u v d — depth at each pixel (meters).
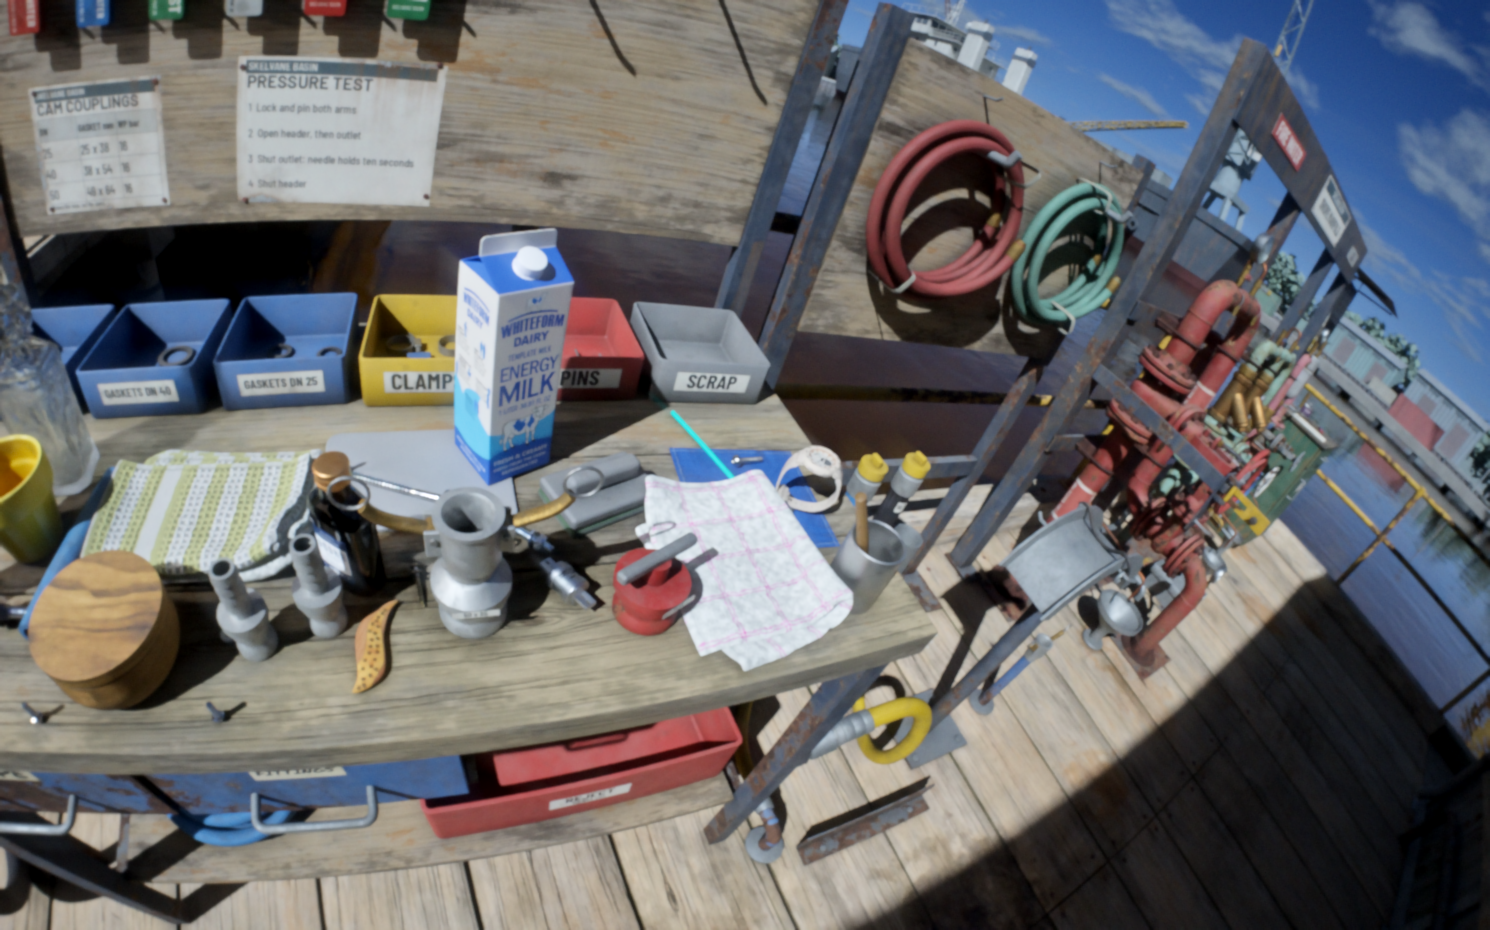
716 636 0.547
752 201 0.890
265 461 0.506
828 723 0.794
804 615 0.590
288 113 0.530
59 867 0.365
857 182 0.938
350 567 0.438
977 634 1.912
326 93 0.538
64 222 0.438
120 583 0.310
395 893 0.864
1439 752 2.046
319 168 0.593
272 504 0.470
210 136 0.494
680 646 0.544
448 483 0.599
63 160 0.395
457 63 0.590
